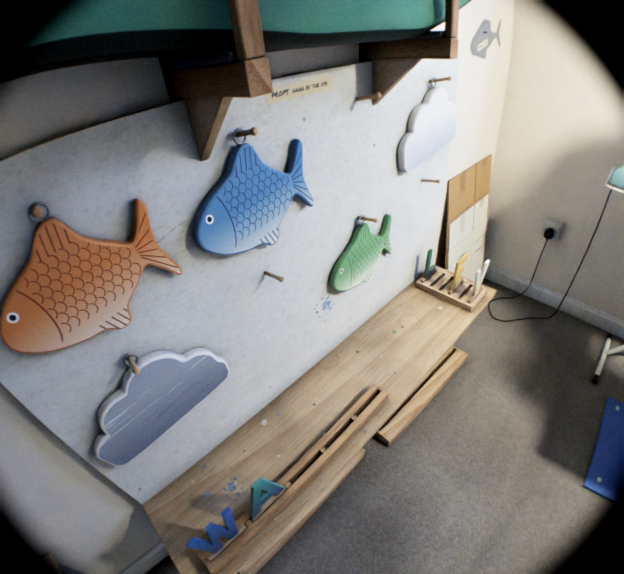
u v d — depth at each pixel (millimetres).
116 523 832
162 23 307
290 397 1061
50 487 643
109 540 838
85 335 529
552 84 1262
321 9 421
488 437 1261
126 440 674
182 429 824
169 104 497
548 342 1581
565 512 989
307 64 670
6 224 408
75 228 477
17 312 438
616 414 1213
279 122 652
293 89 640
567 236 1543
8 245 419
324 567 989
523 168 1551
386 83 754
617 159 1208
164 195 556
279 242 791
